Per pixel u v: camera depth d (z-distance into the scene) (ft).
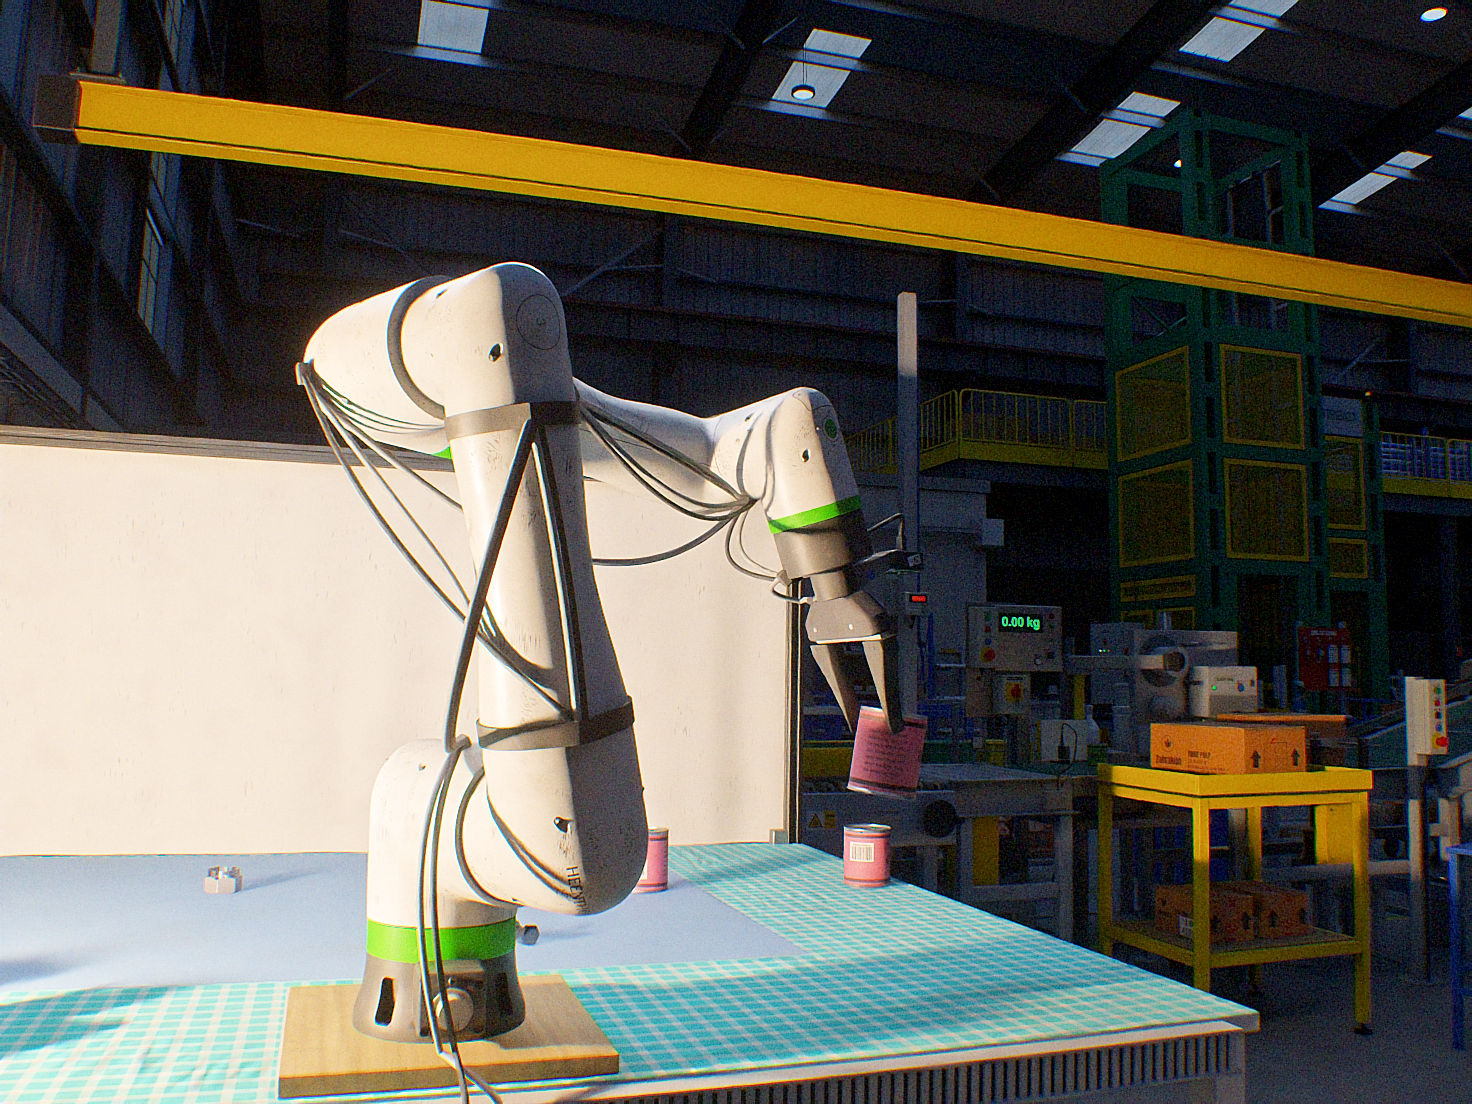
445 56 62.986
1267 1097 10.490
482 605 2.816
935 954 4.769
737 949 4.813
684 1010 3.931
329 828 7.088
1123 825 13.860
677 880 6.389
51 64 27.402
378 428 3.444
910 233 12.345
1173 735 13.245
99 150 30.817
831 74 66.165
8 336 23.337
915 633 15.787
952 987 4.260
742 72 60.879
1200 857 11.919
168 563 6.943
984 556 45.195
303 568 7.167
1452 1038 11.802
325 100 67.100
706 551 7.983
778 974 4.428
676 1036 3.645
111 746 6.741
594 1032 3.471
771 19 56.805
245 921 5.079
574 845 3.035
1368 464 59.358
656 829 6.221
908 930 5.219
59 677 6.717
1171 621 16.946
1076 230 13.113
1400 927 17.662
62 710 6.705
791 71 65.987
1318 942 12.403
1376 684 58.160
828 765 12.879
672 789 7.749
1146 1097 10.536
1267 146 72.935
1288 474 58.195
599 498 7.791
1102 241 13.203
